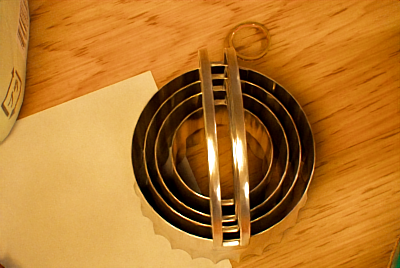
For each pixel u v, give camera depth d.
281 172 0.441
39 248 0.440
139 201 0.447
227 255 0.429
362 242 0.440
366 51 0.471
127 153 0.455
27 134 0.458
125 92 0.465
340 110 0.461
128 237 0.442
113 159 0.454
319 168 0.452
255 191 0.407
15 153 0.455
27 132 0.459
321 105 0.462
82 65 0.470
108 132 0.458
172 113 0.415
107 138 0.457
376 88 0.465
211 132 0.365
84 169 0.452
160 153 0.430
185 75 0.421
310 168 0.419
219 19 0.478
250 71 0.421
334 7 0.479
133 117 0.461
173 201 0.409
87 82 0.467
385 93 0.464
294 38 0.474
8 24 0.418
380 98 0.463
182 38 0.474
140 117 0.415
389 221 0.443
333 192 0.448
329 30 0.475
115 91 0.465
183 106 0.419
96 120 0.460
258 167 0.452
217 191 0.367
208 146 0.365
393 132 0.457
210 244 0.403
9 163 0.454
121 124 0.460
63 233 0.442
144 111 0.417
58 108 0.463
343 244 0.440
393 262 0.321
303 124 0.422
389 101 0.463
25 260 0.438
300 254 0.439
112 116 0.461
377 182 0.449
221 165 0.453
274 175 0.451
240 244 0.388
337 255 0.438
